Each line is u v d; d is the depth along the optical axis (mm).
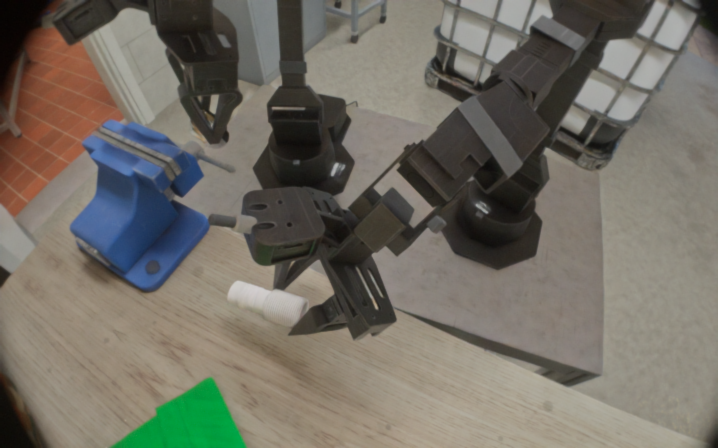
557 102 467
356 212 264
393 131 827
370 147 794
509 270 634
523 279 625
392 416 365
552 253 658
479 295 604
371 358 398
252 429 351
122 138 405
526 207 612
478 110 259
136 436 334
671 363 1278
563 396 381
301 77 596
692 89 2480
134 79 1712
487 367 398
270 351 397
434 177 252
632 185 1813
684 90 2451
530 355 558
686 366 1269
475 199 617
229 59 250
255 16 1769
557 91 460
